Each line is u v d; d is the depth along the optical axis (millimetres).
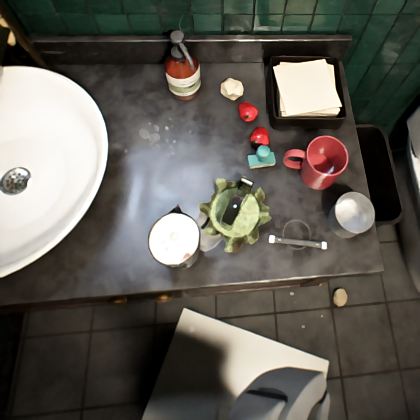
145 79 930
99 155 728
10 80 781
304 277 758
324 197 837
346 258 783
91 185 740
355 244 797
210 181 829
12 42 757
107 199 790
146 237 763
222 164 849
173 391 1246
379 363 1351
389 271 1498
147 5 809
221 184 815
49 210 750
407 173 1396
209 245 768
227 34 914
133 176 817
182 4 815
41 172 784
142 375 1268
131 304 1360
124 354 1290
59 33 861
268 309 1395
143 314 1349
